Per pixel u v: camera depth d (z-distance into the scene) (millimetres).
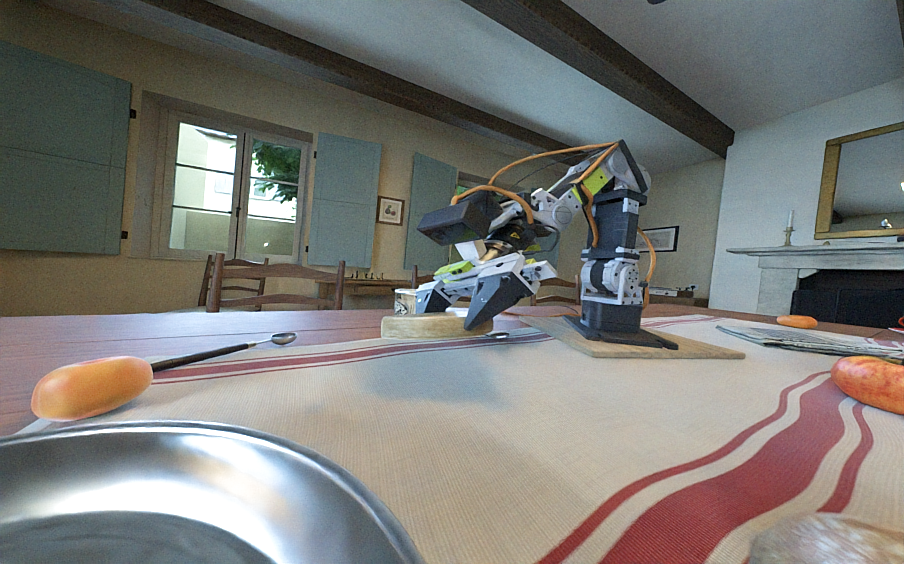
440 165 2544
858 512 127
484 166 2861
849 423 213
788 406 238
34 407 151
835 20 1309
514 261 227
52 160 1460
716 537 111
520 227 346
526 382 259
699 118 1992
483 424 184
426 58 1689
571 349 385
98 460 113
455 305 2809
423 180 2435
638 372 305
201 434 118
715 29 1390
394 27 1483
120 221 1629
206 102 1797
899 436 198
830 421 215
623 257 431
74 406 153
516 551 101
